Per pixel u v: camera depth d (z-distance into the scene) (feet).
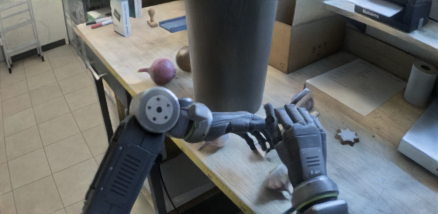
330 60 3.284
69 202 5.035
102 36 3.848
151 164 1.480
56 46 10.896
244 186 1.834
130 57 3.298
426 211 1.561
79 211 4.892
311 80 2.901
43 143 6.340
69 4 9.126
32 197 5.014
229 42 1.917
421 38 2.051
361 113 2.453
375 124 2.329
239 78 2.111
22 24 9.034
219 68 2.063
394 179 1.820
